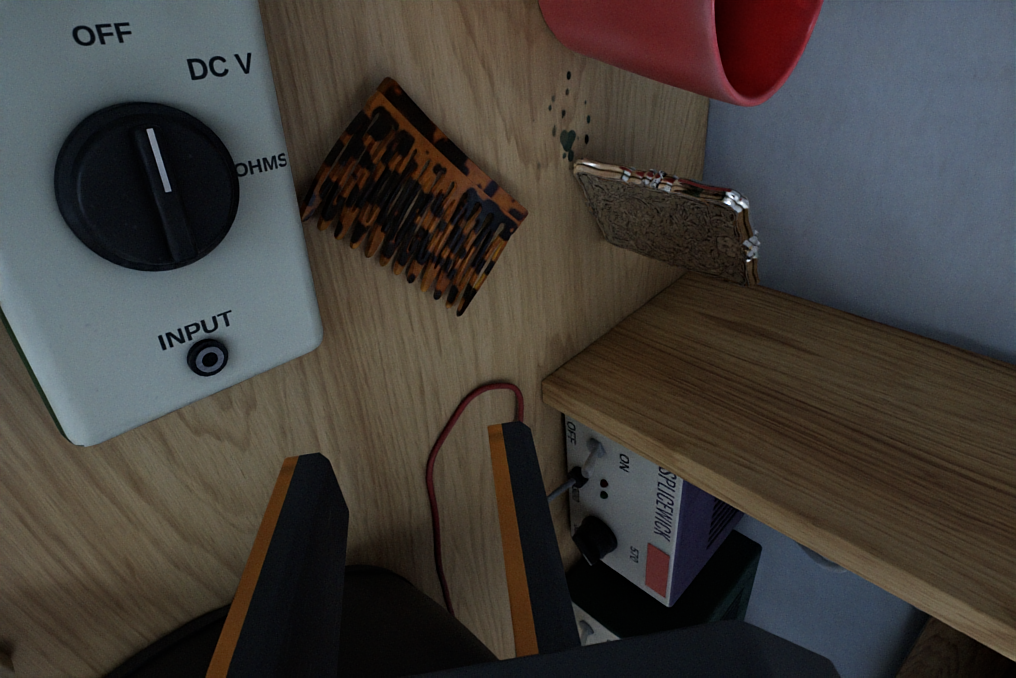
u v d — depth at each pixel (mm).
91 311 162
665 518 385
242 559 266
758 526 606
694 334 411
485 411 355
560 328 380
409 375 300
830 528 278
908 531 273
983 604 242
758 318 419
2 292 147
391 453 310
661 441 333
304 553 104
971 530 270
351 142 225
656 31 228
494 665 68
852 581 552
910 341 384
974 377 351
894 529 274
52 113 140
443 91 254
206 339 187
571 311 382
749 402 352
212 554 253
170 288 174
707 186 278
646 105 361
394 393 297
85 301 160
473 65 260
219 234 172
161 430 218
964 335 386
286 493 116
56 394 164
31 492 194
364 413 287
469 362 329
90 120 143
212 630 252
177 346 182
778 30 273
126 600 232
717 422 341
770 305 431
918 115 347
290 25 200
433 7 236
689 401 357
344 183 236
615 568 460
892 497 288
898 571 259
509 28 267
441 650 272
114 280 163
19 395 182
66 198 145
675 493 365
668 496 372
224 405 233
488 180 282
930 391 345
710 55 219
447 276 288
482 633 451
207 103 164
